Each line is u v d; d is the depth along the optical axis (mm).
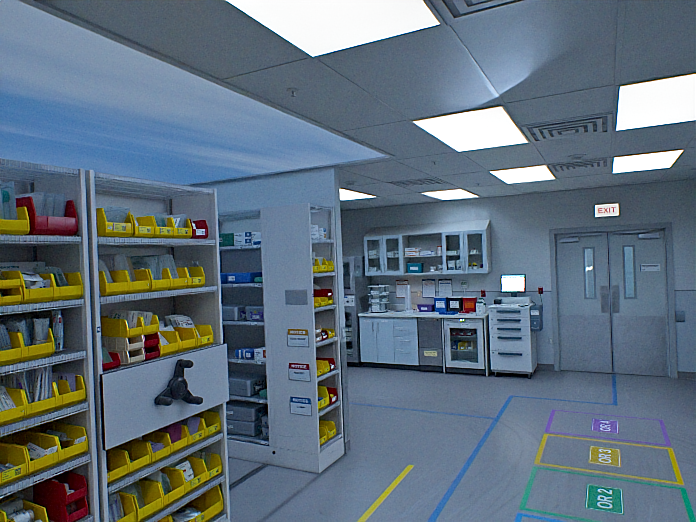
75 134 3350
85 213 2467
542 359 7757
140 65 2247
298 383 4415
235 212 4703
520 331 7266
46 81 2391
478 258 8158
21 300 2206
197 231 3174
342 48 2133
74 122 3076
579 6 1860
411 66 2383
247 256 5200
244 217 5207
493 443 4866
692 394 6198
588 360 7522
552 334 7683
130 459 2854
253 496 3965
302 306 4379
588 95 2943
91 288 2508
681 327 6927
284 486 4119
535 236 7766
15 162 2191
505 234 7969
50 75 2320
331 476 4272
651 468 4178
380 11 1825
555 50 2261
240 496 3974
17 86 2441
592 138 4095
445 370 7847
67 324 2542
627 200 7191
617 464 4280
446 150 4335
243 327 5244
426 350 7941
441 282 8441
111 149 3814
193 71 2305
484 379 7345
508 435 5062
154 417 2759
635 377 7115
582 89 2828
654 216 7044
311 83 2557
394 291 8850
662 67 2531
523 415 5661
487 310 8091
